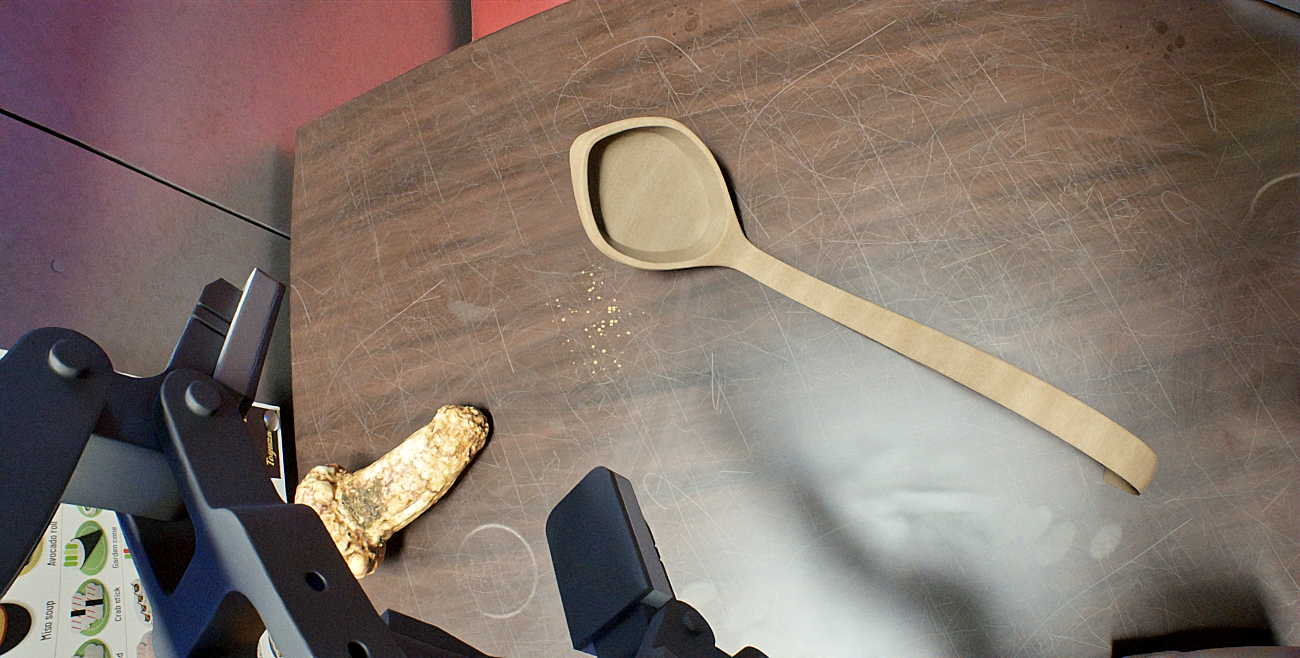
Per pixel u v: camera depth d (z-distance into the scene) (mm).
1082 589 310
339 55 661
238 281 491
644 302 420
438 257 476
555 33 482
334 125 542
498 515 425
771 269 395
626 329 421
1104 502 315
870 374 370
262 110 543
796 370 384
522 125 474
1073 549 316
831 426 372
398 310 480
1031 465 333
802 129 408
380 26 742
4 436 58
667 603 143
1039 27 370
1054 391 288
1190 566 292
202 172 469
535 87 478
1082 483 321
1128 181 338
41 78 350
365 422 472
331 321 500
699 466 391
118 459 75
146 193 414
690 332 407
